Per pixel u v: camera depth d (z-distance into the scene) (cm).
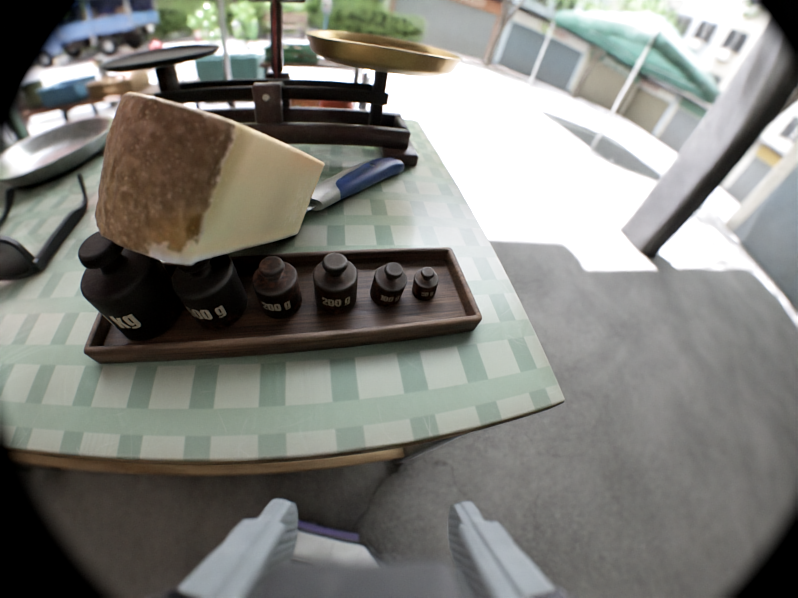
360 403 17.5
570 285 154.2
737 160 131.1
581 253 180.3
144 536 45.7
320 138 34.3
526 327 24.7
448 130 281.2
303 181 20.7
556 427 96.7
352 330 18.7
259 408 15.7
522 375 21.4
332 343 18.8
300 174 19.3
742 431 108.2
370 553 52.7
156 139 8.8
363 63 24.7
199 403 14.7
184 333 16.7
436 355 21.1
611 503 78.7
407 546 63.7
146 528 47.2
